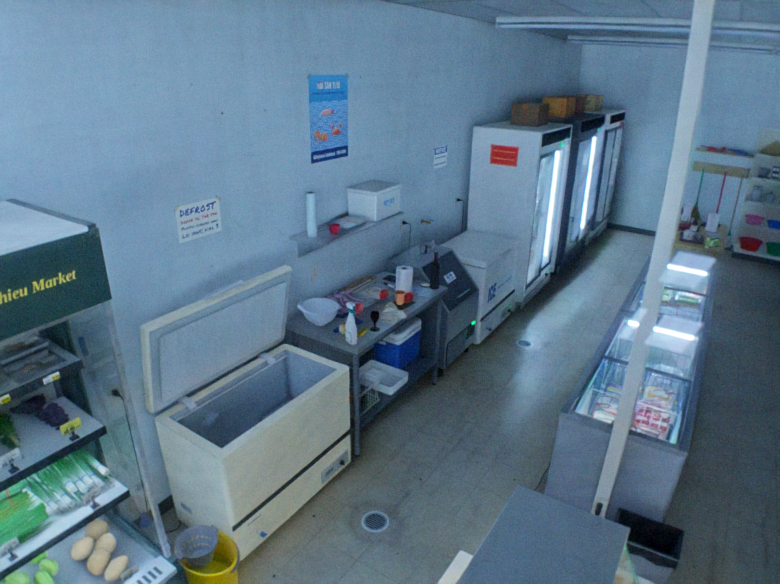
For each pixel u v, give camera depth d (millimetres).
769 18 3365
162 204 2705
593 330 5525
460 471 3573
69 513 2076
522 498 1702
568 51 7815
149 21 2390
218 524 2765
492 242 5329
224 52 2795
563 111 6263
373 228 4425
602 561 1459
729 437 3846
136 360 2778
